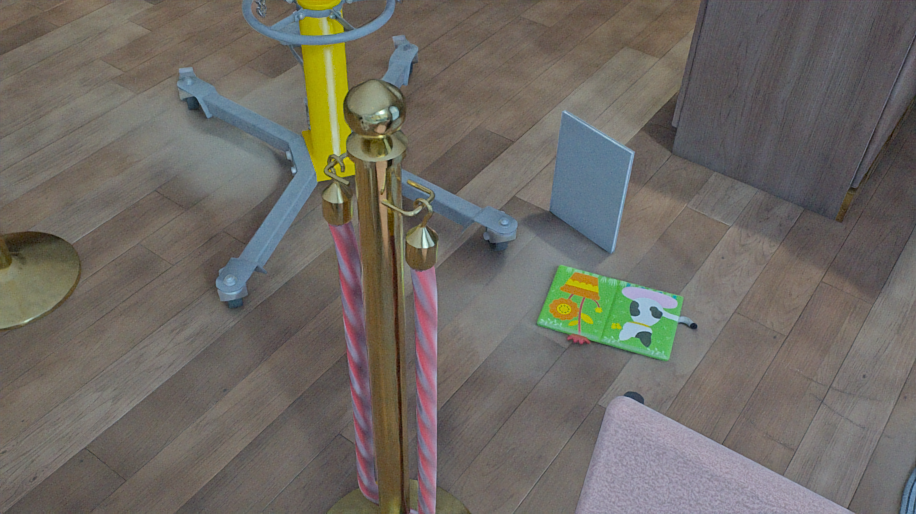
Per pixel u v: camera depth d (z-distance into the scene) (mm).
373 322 1100
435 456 1281
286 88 2631
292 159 2254
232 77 2667
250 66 2712
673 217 2252
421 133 2485
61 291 2001
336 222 1031
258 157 2391
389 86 888
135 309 1989
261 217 2218
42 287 1993
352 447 1741
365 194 954
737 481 764
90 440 1740
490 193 2304
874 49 1953
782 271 2120
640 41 2866
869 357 1934
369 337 1129
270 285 2051
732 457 773
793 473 1720
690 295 2056
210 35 2836
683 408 1825
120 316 1973
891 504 1676
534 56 2787
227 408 1801
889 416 1824
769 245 2184
